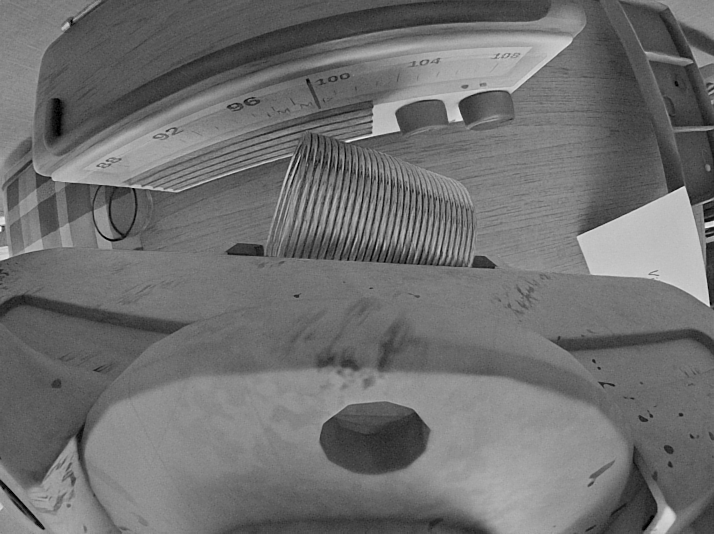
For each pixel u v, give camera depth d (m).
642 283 0.073
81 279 0.056
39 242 0.263
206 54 0.095
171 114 0.109
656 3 0.155
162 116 0.108
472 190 0.249
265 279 0.064
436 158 0.247
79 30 0.092
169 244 0.261
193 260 0.072
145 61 0.095
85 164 0.115
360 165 0.106
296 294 0.058
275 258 0.078
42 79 0.095
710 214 0.779
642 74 0.181
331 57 0.104
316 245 0.098
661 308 0.056
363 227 0.101
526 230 0.251
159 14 0.092
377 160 0.112
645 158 0.238
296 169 0.146
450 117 0.215
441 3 0.083
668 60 0.174
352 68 0.113
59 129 0.098
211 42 0.094
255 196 0.254
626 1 0.172
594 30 0.223
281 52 0.090
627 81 0.228
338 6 0.092
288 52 0.100
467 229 0.113
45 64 0.094
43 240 0.262
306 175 0.097
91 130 0.091
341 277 0.067
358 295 0.059
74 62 0.094
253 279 0.064
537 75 0.234
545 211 0.249
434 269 0.075
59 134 0.099
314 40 0.088
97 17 0.091
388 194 0.105
